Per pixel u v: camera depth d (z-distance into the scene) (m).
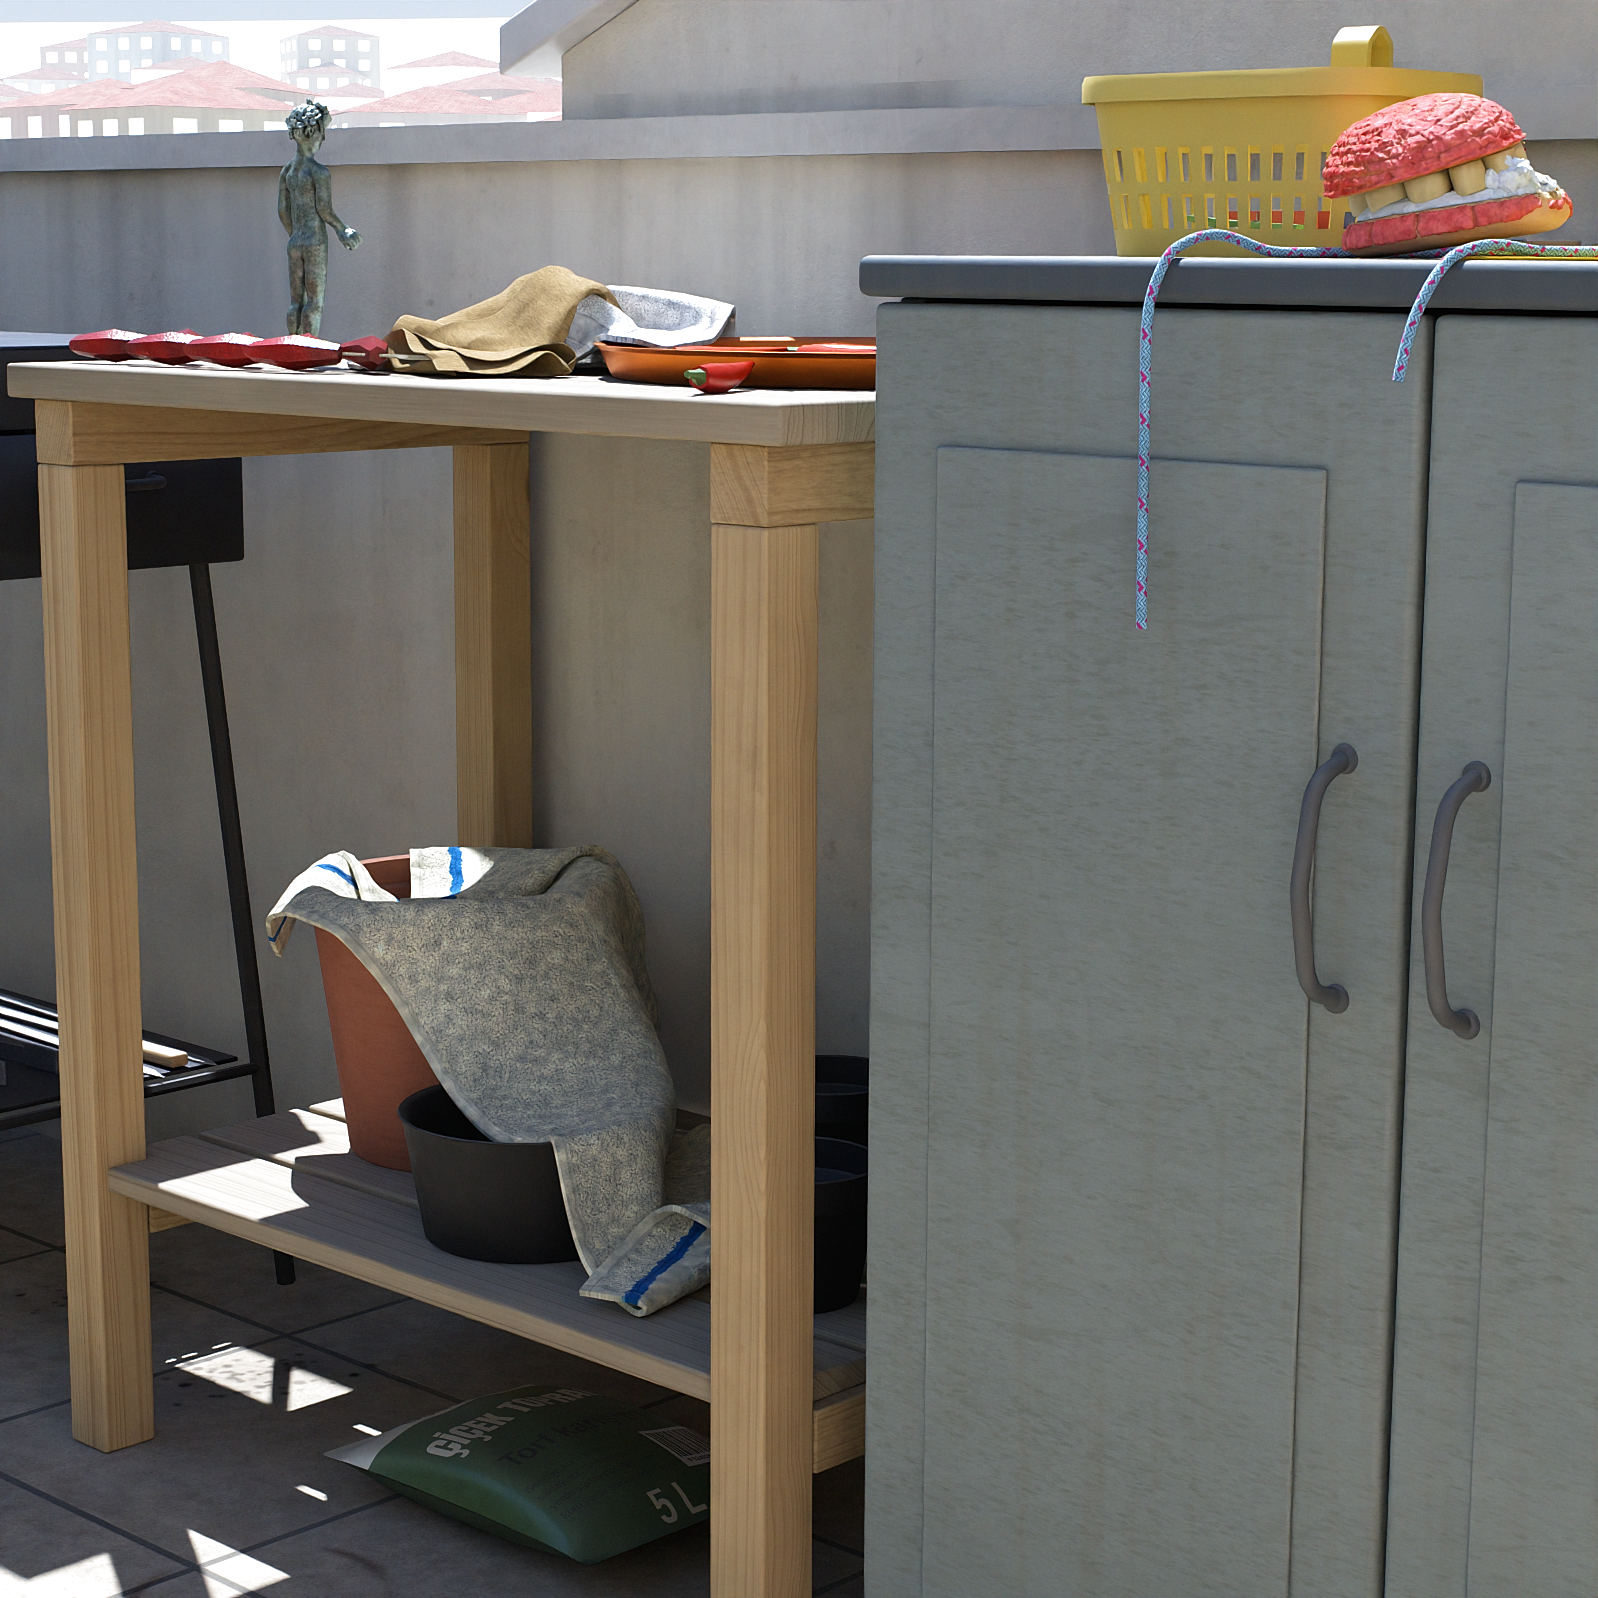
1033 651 1.670
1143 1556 1.694
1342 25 2.004
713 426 1.775
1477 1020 1.514
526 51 2.475
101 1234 2.325
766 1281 1.849
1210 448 1.581
